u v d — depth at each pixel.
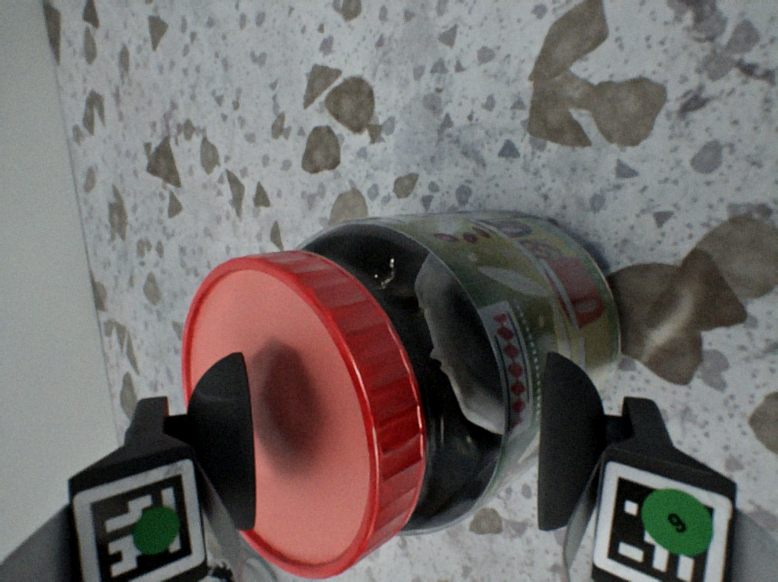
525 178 0.229
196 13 0.377
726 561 0.081
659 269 0.199
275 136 0.338
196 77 0.389
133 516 0.087
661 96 0.190
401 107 0.268
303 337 0.128
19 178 0.541
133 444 0.093
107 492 0.085
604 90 0.203
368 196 0.292
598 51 0.202
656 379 0.205
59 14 0.538
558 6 0.210
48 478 0.551
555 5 0.210
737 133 0.177
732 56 0.175
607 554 0.091
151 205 0.466
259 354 0.141
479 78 0.237
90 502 0.083
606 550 0.091
